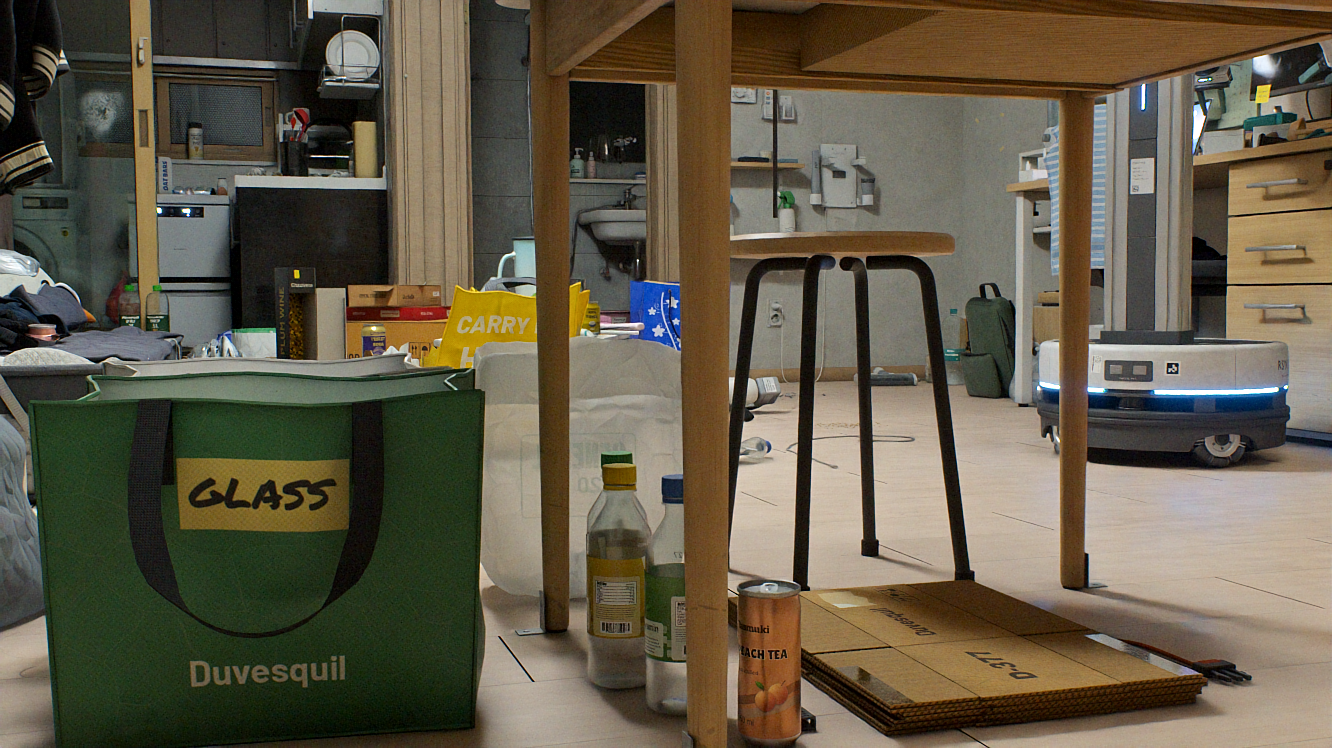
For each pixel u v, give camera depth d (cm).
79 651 109.3
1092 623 150.9
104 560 108.7
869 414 186.9
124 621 109.3
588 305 339.5
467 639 115.0
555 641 144.5
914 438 341.1
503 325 302.5
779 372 566.7
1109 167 291.9
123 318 474.1
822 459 302.1
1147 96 286.7
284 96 671.1
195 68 660.9
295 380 130.0
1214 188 427.1
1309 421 319.5
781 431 364.8
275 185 540.5
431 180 519.2
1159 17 117.6
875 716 115.6
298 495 110.3
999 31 124.9
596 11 123.0
